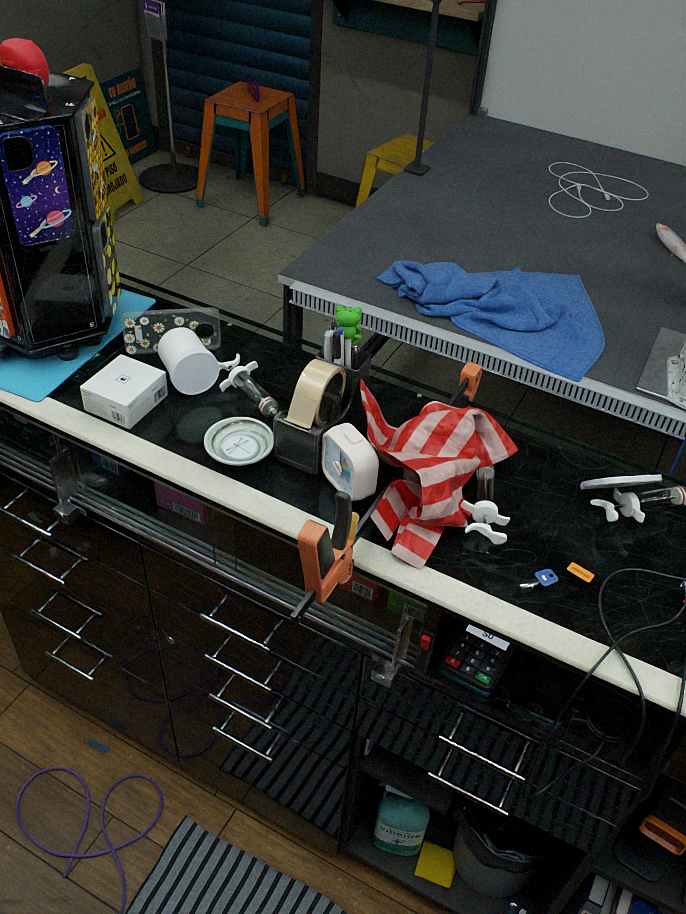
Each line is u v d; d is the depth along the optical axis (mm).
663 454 2709
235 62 3754
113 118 3910
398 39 3297
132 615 1441
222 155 4099
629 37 2471
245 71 3748
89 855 1683
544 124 2754
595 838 1139
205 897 1638
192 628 1356
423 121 2354
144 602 1387
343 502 912
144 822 1748
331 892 1664
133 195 3752
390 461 1070
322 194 3922
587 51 2552
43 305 1200
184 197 3866
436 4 2139
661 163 2619
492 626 963
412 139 3379
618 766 1021
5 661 2015
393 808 1544
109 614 1486
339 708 1273
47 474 1339
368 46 3375
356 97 3539
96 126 1143
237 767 1620
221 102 3469
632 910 1487
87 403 1184
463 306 1875
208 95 3937
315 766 1441
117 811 1762
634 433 2779
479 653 1104
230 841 1729
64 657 1731
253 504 1079
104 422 1181
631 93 2564
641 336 1878
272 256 3506
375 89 3474
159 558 1271
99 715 1840
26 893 1627
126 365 1209
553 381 1762
